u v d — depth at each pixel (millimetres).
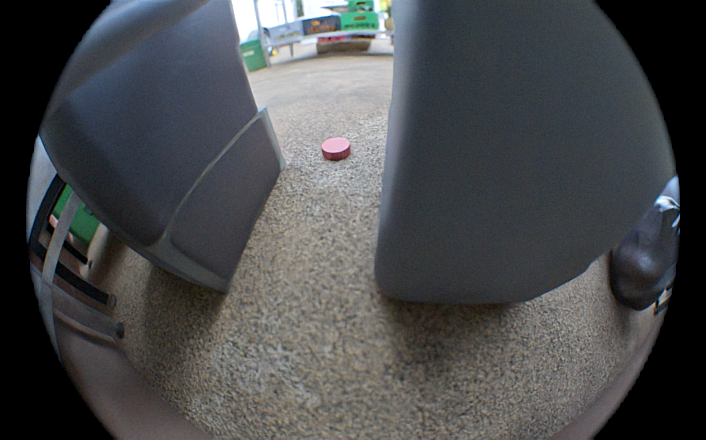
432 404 140
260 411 137
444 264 112
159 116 103
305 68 1094
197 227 174
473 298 166
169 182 133
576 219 55
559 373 108
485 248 91
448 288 144
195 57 112
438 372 164
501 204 63
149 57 60
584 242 66
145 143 96
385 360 180
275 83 890
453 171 60
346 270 249
